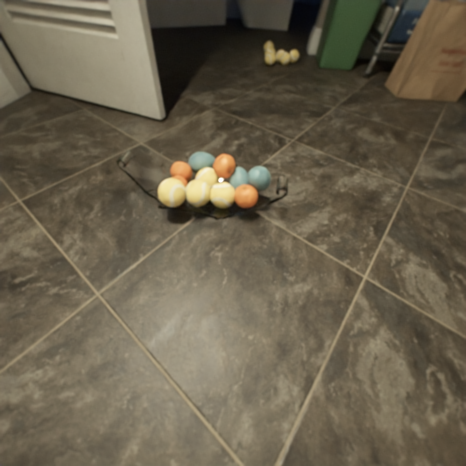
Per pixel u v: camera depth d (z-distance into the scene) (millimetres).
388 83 1214
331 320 424
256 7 2010
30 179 657
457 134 906
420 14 1093
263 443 314
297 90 1161
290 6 1958
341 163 753
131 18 664
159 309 428
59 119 893
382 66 1472
